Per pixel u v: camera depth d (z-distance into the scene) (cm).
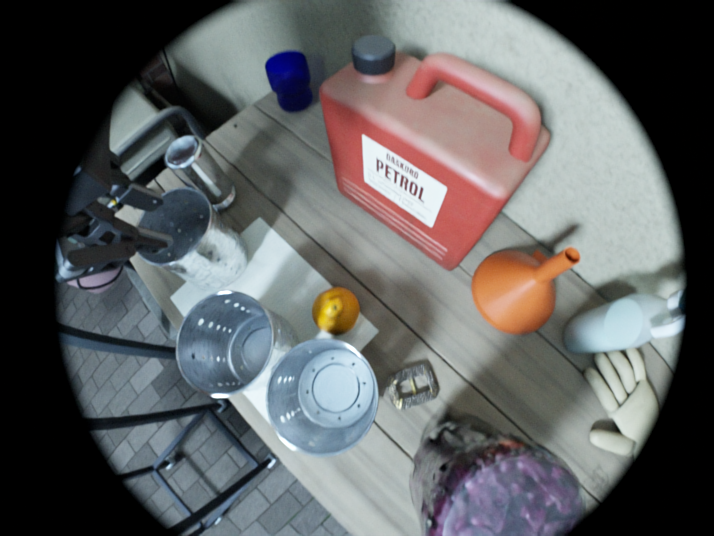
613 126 25.5
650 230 30.1
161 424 118.2
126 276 141.0
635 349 38.7
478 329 42.4
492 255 44.7
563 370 40.2
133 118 69.9
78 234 16.8
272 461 105.5
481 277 42.9
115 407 120.0
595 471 35.4
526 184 41.0
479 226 30.7
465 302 43.7
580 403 38.7
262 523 105.8
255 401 39.7
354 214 48.8
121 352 83.2
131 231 19.4
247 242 47.4
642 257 33.5
